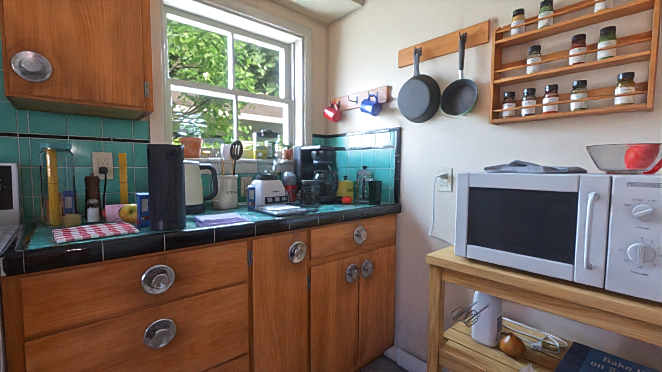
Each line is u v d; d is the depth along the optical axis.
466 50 1.373
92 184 1.154
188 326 0.973
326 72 2.081
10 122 1.103
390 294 1.684
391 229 1.657
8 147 1.103
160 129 1.419
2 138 1.092
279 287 1.195
